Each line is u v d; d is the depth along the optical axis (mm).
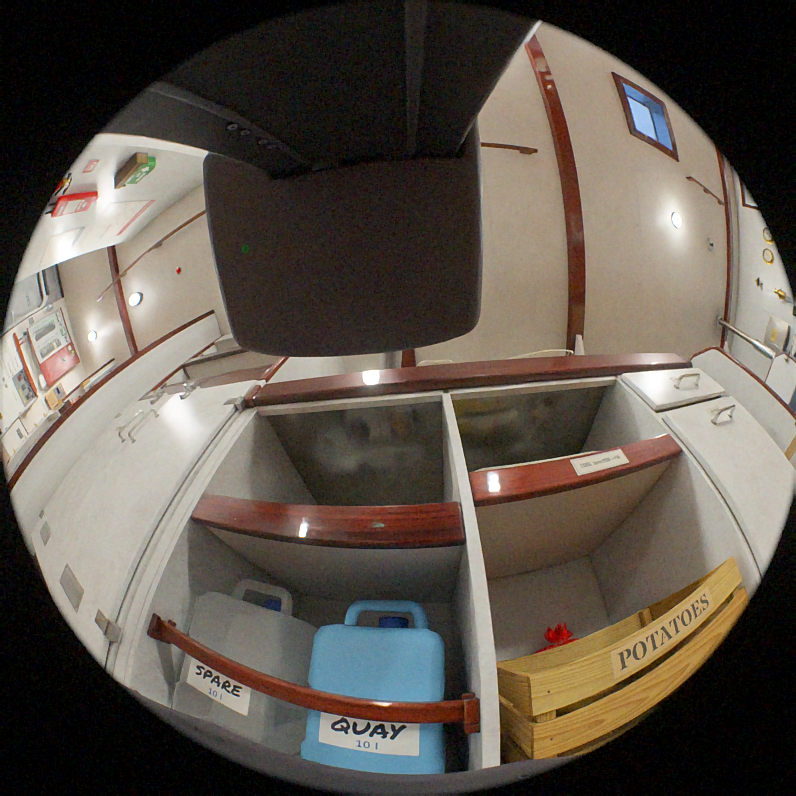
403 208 174
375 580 439
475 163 147
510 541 449
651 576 296
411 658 208
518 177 1026
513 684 152
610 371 535
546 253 1245
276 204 166
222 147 72
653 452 312
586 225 1109
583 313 1340
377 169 153
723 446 227
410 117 84
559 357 597
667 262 1079
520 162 968
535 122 778
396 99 65
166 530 296
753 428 200
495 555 496
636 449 331
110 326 1481
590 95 487
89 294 1242
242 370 953
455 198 166
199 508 346
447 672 397
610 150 748
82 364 1708
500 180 1053
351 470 779
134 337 1559
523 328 1475
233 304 220
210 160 125
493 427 662
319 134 95
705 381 403
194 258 1278
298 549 355
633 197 904
